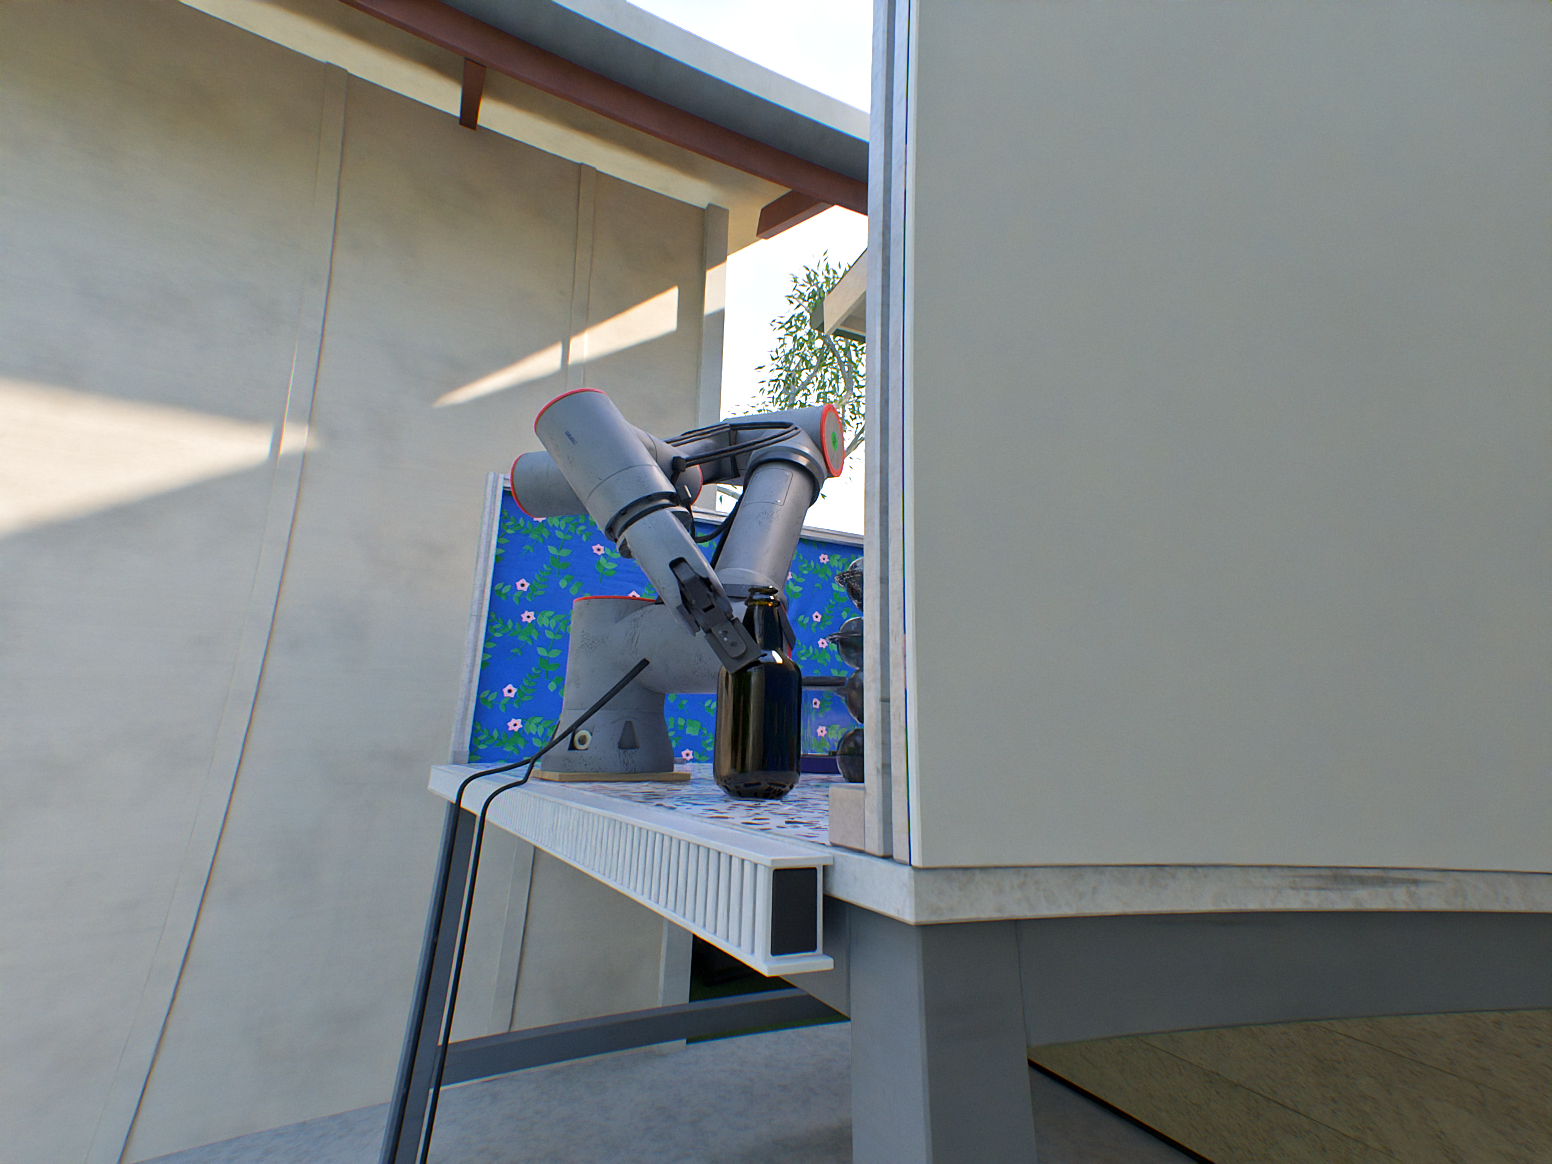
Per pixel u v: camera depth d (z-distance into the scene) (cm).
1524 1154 127.3
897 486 33.3
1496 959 44.6
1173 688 36.8
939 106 37.4
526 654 165.8
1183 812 35.3
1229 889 36.3
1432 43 58.7
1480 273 56.6
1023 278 37.9
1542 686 49.5
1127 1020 33.6
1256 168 48.0
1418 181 55.4
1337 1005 39.0
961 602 32.3
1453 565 48.7
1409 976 41.5
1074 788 32.9
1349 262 50.5
